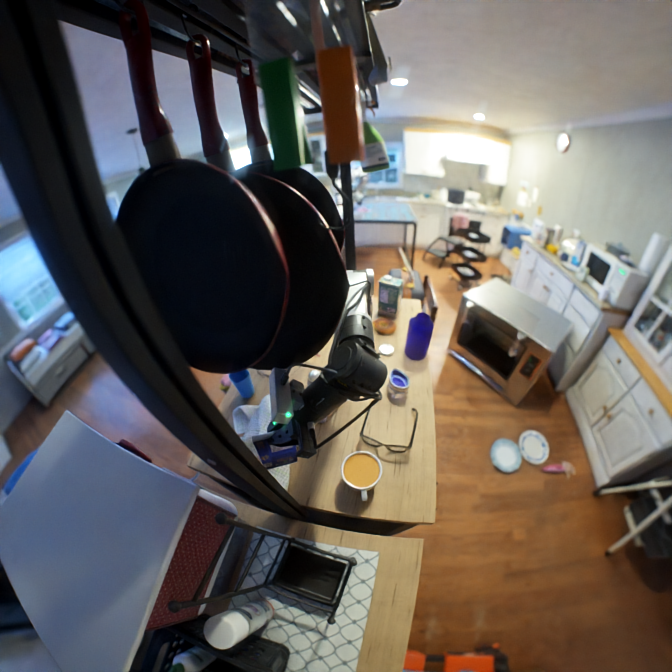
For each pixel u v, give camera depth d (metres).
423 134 2.900
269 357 0.443
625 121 0.577
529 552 0.716
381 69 0.345
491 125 2.391
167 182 0.202
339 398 0.338
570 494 0.865
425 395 0.720
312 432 0.349
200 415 0.192
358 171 2.364
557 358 1.485
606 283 0.949
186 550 0.221
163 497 0.200
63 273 0.079
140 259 0.271
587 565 0.500
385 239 4.079
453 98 1.609
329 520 0.795
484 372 1.700
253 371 0.880
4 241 1.380
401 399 0.721
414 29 0.574
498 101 1.349
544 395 1.502
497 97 1.258
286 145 0.142
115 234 0.094
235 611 0.218
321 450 0.620
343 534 0.441
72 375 2.280
